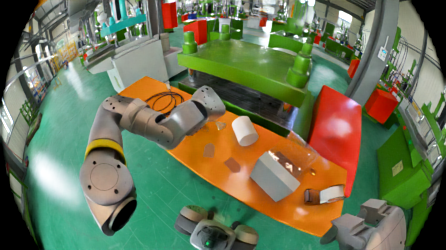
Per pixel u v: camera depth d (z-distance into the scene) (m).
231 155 0.387
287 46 2.337
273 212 0.278
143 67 1.713
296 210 0.276
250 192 0.316
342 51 4.410
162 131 0.222
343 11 7.849
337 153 0.471
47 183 0.690
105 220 0.079
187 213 0.429
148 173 1.205
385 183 0.830
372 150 1.369
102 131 0.156
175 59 2.199
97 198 0.087
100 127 0.160
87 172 0.097
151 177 1.180
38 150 0.960
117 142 0.171
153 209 0.973
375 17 0.653
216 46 0.600
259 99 0.575
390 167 0.848
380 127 1.734
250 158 0.382
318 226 0.236
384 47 0.694
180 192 1.112
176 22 3.084
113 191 0.103
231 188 0.323
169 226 0.890
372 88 1.167
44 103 2.287
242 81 0.456
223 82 0.644
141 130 0.225
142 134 0.230
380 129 1.693
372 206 0.077
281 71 0.437
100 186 0.096
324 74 2.999
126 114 0.214
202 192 1.127
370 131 1.649
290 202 0.292
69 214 0.620
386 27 0.492
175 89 0.602
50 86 3.692
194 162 0.369
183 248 0.771
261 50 0.587
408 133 0.499
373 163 1.212
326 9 9.196
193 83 0.636
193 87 0.612
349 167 0.428
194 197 1.091
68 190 0.821
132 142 1.438
